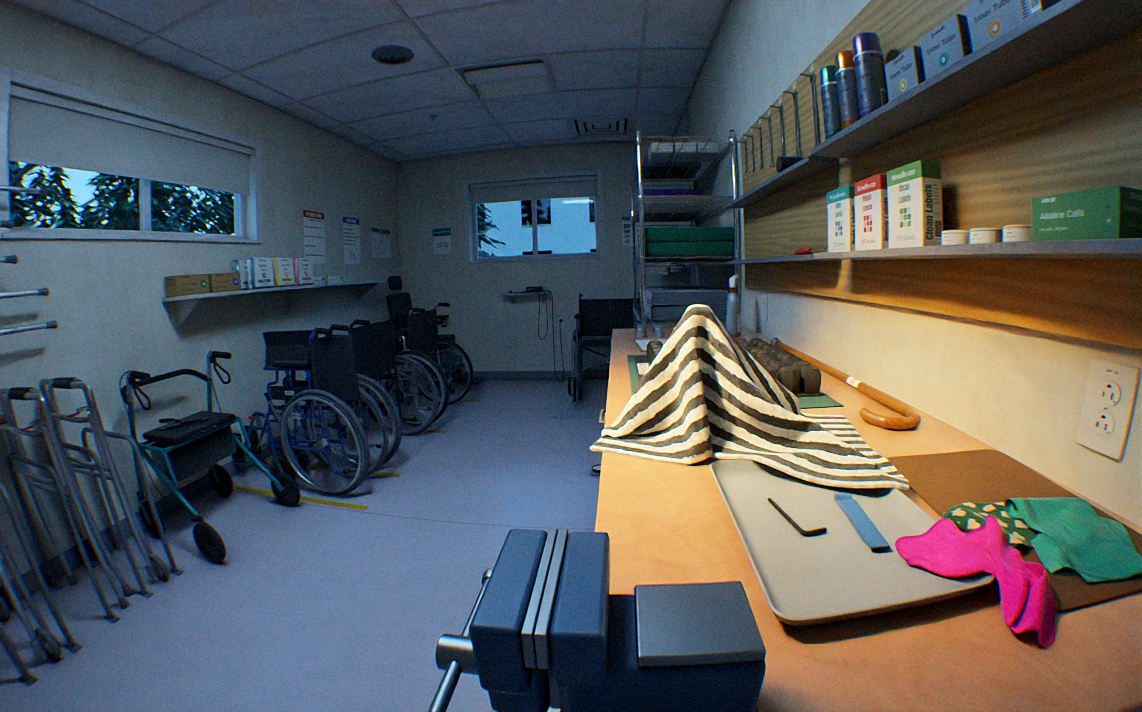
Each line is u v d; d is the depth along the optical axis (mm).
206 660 953
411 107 3035
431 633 1248
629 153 4326
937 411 683
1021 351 477
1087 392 354
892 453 567
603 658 172
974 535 326
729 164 2168
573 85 2879
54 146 1127
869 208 765
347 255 3699
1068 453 380
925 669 213
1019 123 417
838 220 904
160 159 1731
